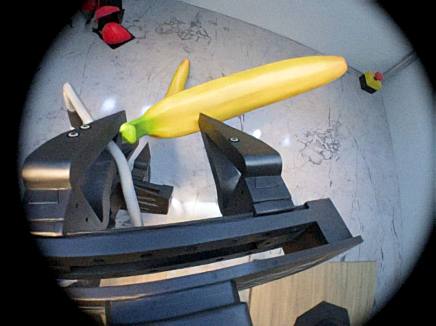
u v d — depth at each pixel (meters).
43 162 0.056
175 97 0.139
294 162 0.531
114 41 0.471
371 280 0.473
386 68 0.729
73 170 0.061
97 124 0.092
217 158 0.122
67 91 0.108
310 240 0.081
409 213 0.574
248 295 0.395
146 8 0.553
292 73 0.157
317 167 0.549
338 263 0.460
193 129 0.148
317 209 0.082
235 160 0.090
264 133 0.531
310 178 0.531
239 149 0.087
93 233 0.057
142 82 0.473
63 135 0.074
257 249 0.089
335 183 0.552
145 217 0.386
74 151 0.065
